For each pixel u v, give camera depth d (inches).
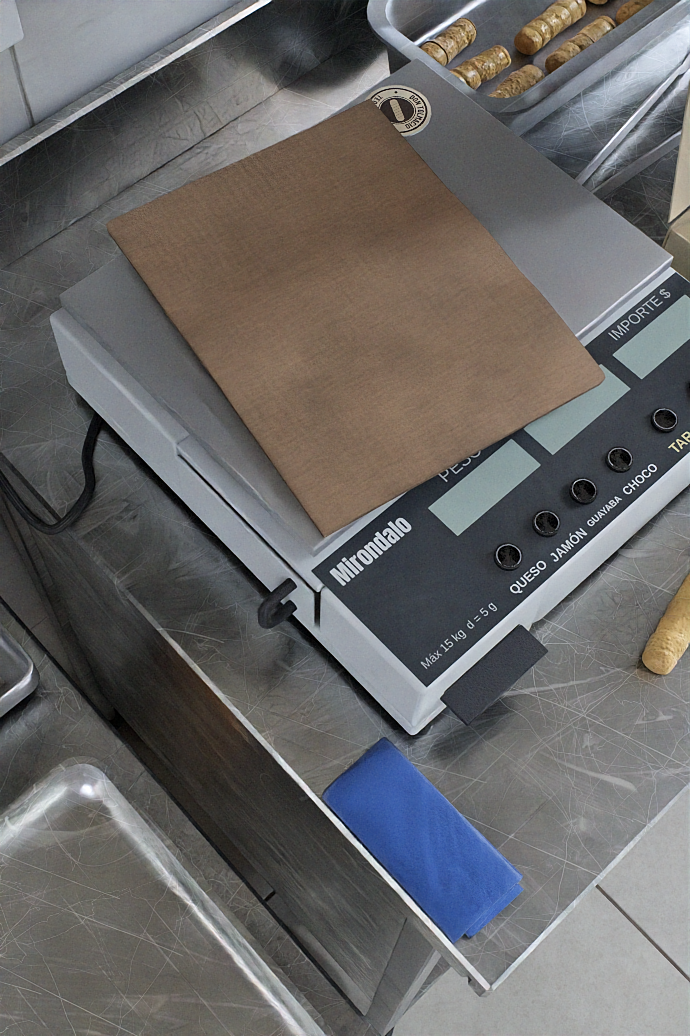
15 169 35.69
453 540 30.22
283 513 29.66
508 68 42.48
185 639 32.89
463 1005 62.23
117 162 38.61
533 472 31.14
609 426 31.82
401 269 32.71
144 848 32.02
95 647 53.62
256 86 40.89
